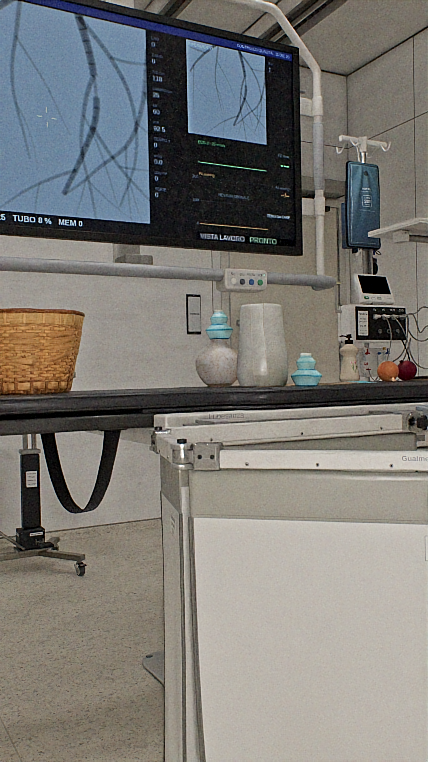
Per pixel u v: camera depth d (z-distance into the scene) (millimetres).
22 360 1764
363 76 4877
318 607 1208
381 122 4727
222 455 1234
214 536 1250
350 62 4830
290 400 1927
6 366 1769
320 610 1207
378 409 2040
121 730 1869
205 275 2385
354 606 1188
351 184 3194
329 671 1202
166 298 4380
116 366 4227
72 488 4100
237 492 1240
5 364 1769
